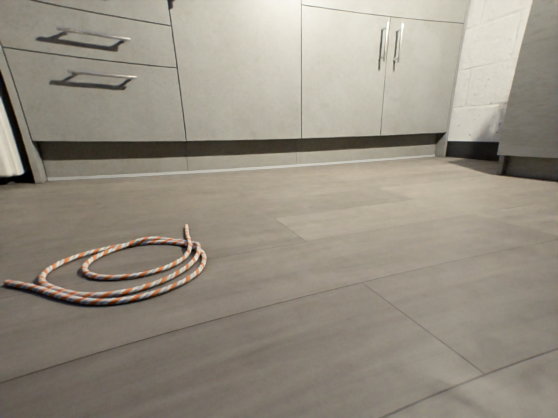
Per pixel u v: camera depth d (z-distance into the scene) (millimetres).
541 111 1173
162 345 338
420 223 726
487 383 292
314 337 344
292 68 1516
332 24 1548
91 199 986
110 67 1239
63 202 951
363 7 1593
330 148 1776
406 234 655
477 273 489
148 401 275
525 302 417
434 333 352
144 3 1239
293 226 712
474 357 321
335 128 1685
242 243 613
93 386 294
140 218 786
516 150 1251
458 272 492
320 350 325
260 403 268
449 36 1842
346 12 1563
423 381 290
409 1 1688
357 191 1072
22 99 1169
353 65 1642
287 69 1507
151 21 1258
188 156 1478
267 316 381
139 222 754
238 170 1587
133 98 1287
